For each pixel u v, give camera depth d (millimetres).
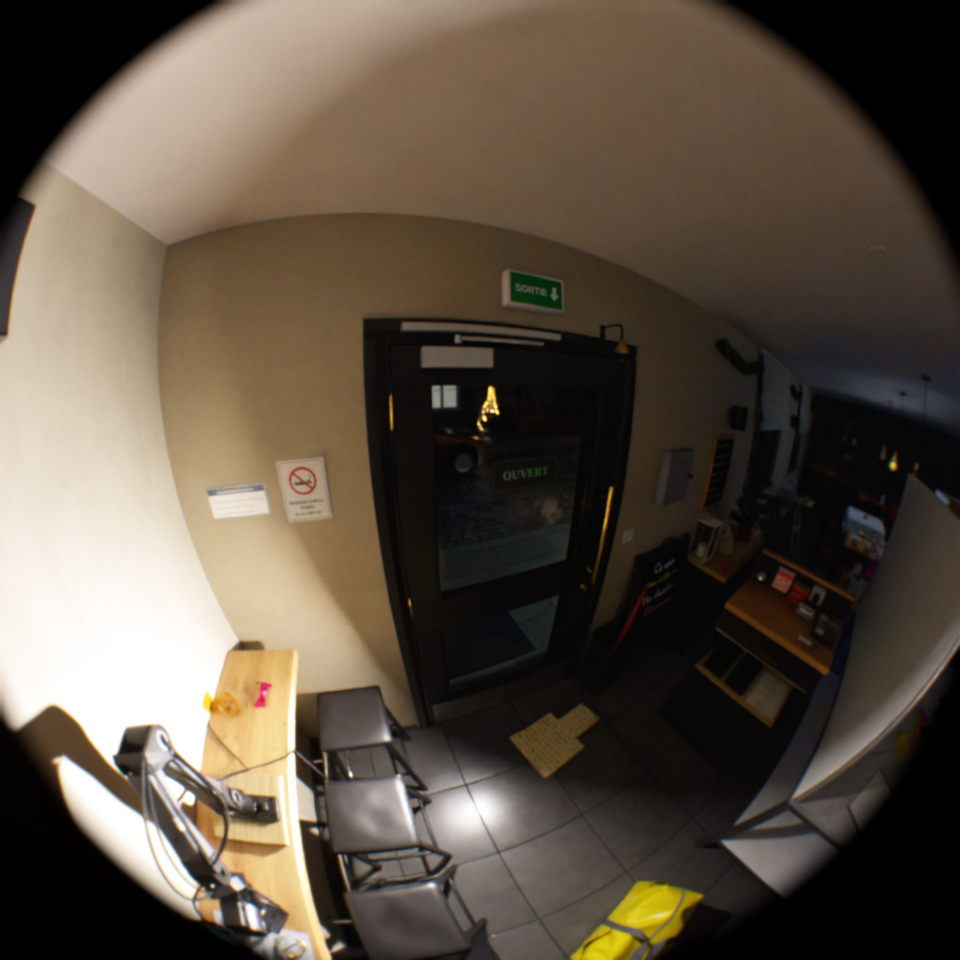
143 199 191
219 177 285
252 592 834
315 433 800
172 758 148
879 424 2010
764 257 523
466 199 627
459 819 795
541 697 1585
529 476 1104
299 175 399
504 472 1061
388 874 432
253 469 751
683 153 277
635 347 1116
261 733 486
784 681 739
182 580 602
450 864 529
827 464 3394
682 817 540
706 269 798
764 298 825
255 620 859
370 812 476
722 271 760
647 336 1149
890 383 752
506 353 941
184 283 499
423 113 283
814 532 2877
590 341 1026
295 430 774
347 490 880
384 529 941
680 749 974
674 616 1792
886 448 1883
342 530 907
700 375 1380
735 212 390
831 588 649
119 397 377
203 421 651
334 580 940
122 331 345
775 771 419
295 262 630
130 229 234
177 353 558
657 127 234
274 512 807
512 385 985
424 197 606
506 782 1015
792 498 2597
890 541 511
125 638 284
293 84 134
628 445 1244
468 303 851
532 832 699
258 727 501
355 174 454
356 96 208
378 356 793
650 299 1104
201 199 323
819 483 3412
